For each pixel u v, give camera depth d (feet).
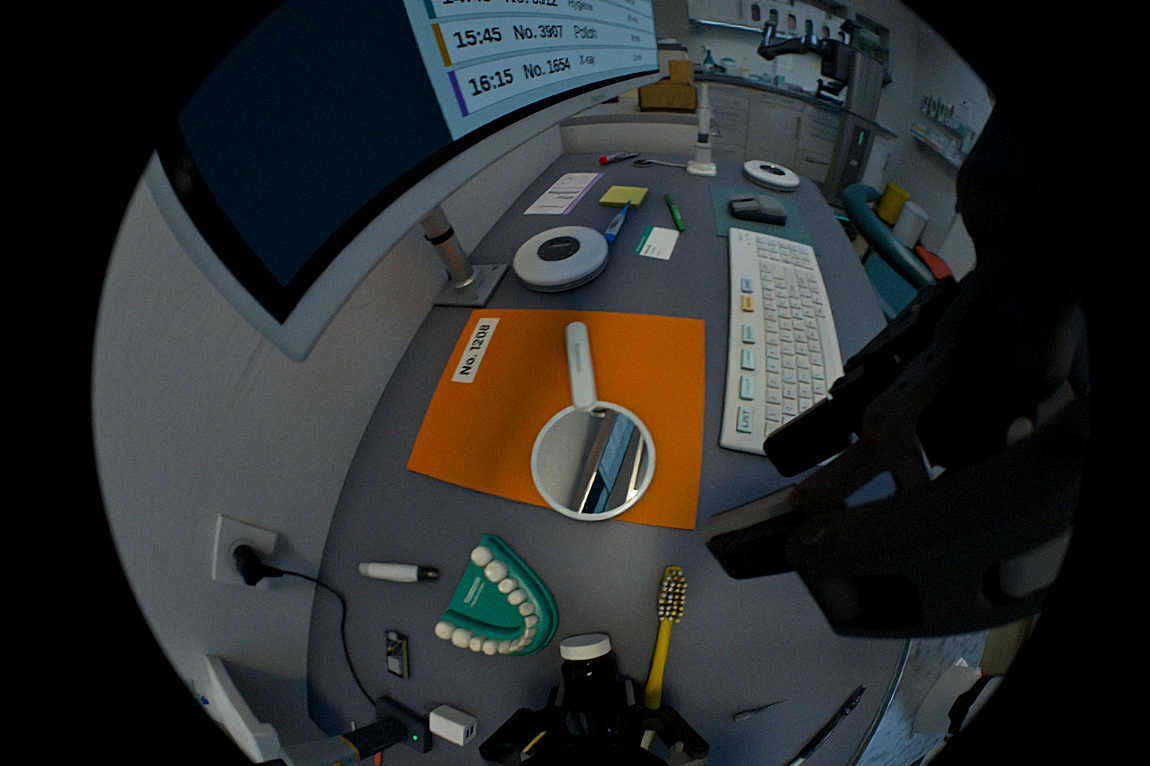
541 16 0.252
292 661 0.505
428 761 0.410
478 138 0.325
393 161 0.230
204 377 0.387
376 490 0.987
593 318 1.201
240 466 0.534
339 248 0.220
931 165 2.758
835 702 0.394
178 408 0.283
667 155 2.074
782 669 0.532
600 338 1.148
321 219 0.186
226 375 0.476
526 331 1.218
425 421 1.082
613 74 0.562
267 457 0.655
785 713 0.438
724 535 0.257
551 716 0.415
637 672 0.619
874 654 0.441
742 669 0.566
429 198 0.305
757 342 1.029
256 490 0.594
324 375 0.899
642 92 1.736
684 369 1.036
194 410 0.350
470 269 1.355
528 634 0.604
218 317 0.411
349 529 0.915
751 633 0.620
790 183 1.581
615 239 1.480
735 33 3.374
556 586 0.776
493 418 1.047
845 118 2.549
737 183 1.728
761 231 1.400
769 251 1.261
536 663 0.659
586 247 1.330
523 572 0.753
